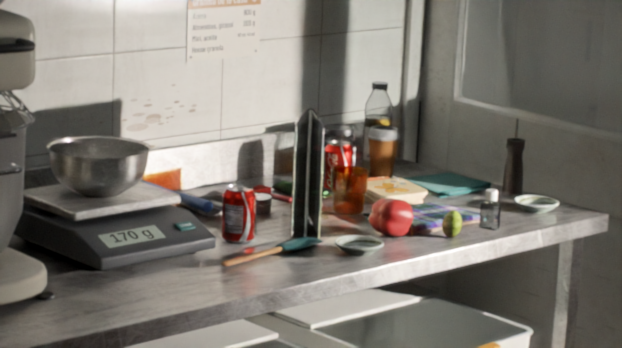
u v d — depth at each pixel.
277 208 3.437
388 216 3.206
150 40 3.445
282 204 3.472
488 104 3.899
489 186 3.672
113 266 2.911
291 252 3.110
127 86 3.428
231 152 3.633
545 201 3.537
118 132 3.437
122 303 2.758
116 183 3.022
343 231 3.277
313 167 3.321
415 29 3.978
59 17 3.275
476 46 3.909
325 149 3.589
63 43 3.294
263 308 2.855
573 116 3.702
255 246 3.141
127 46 3.406
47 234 3.009
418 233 3.286
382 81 3.957
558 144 3.730
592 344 3.732
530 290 3.860
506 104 3.858
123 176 3.021
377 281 3.045
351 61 3.870
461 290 4.040
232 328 3.410
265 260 3.049
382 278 3.053
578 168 3.693
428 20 4.004
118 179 3.018
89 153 3.174
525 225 3.385
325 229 3.286
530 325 3.874
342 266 3.032
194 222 3.087
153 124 3.497
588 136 3.658
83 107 3.362
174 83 3.514
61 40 3.290
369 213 3.378
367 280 3.025
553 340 3.591
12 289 2.685
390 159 3.705
